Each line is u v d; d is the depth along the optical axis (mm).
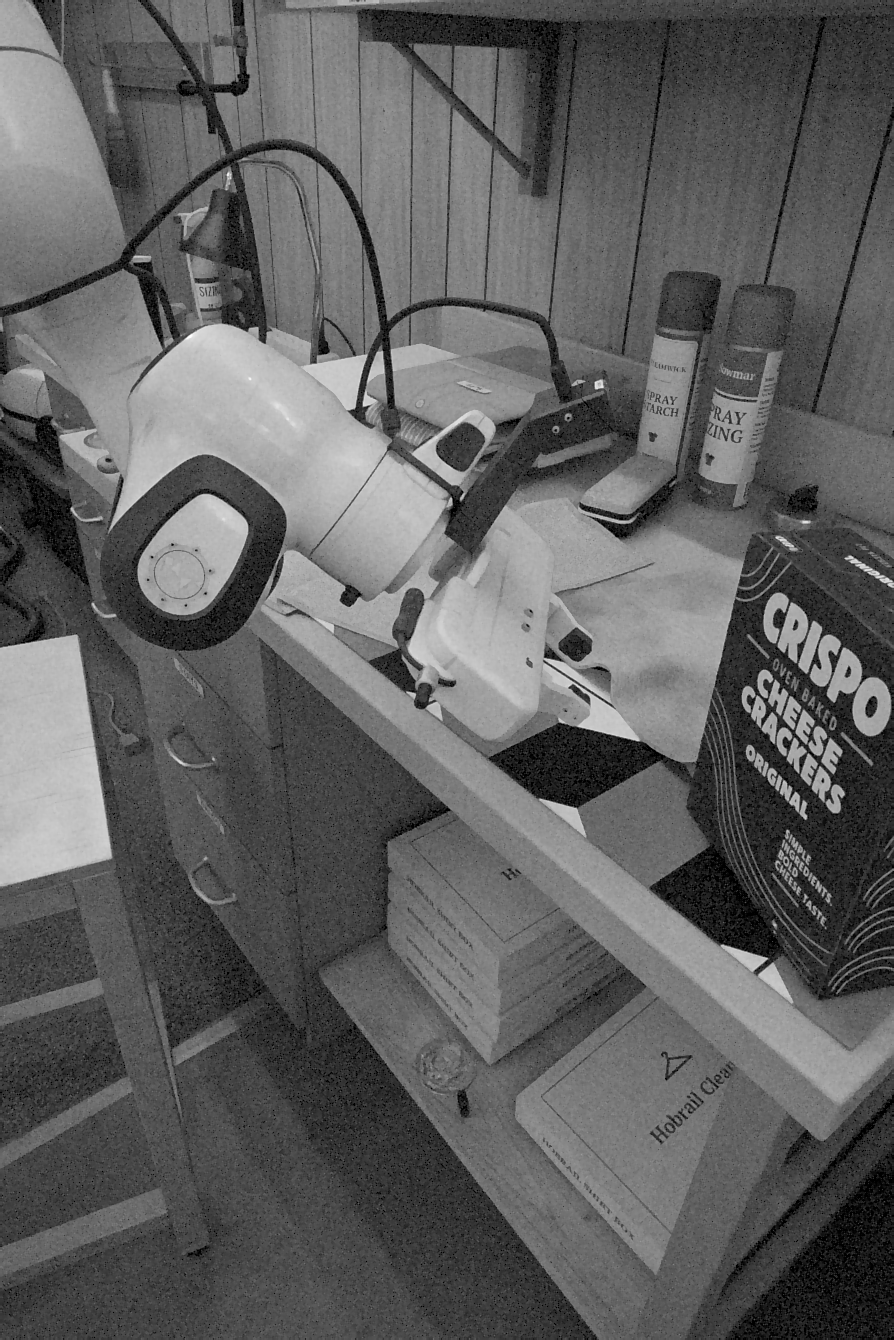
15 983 1511
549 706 542
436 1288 1150
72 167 452
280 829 1127
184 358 474
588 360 1282
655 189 1132
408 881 1213
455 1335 1108
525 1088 1111
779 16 922
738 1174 594
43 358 1820
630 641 796
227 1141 1299
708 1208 635
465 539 529
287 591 860
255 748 1092
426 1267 1169
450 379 1107
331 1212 1223
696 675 740
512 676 493
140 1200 1100
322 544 511
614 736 687
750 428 1000
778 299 924
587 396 461
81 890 769
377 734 730
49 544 2804
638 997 1223
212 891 1511
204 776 1316
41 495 2622
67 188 453
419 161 1461
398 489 504
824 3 748
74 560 2635
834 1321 1130
